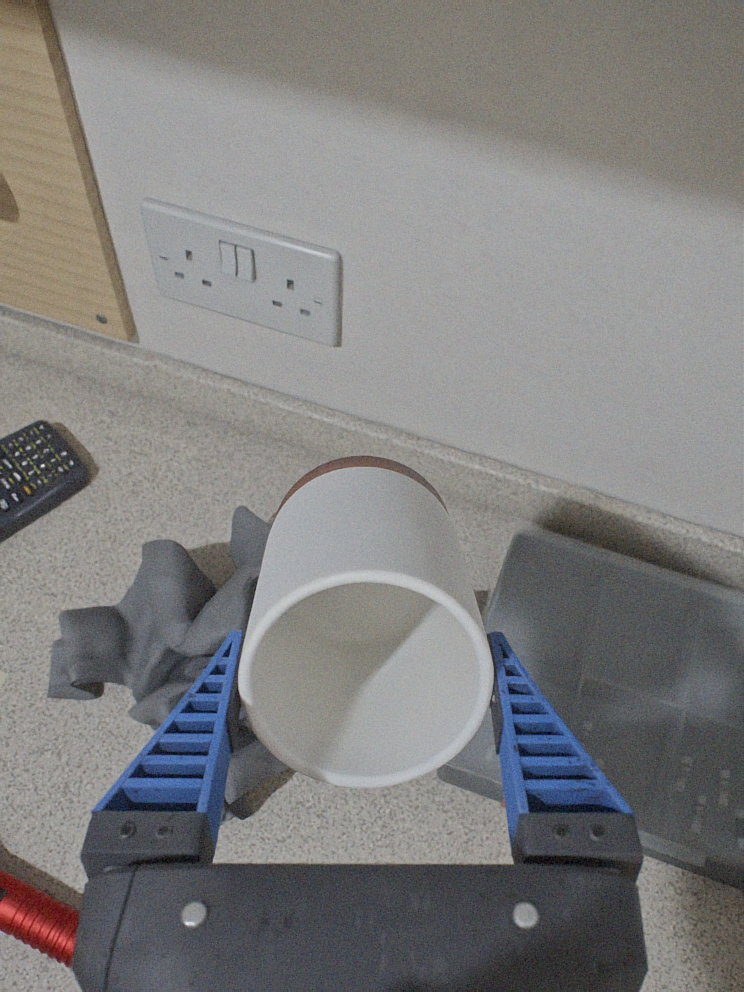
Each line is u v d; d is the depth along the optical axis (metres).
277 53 0.464
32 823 0.562
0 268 0.685
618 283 0.510
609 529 0.680
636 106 0.421
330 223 0.549
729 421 0.567
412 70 0.446
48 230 0.628
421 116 0.466
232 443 0.737
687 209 0.456
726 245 0.465
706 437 0.586
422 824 0.575
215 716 0.253
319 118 0.489
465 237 0.521
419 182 0.501
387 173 0.503
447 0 0.411
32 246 0.649
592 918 0.196
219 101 0.502
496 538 0.700
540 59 0.419
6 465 0.688
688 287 0.495
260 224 0.570
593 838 0.219
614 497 0.673
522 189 0.481
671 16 0.382
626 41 0.398
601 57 0.408
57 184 0.586
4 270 0.686
